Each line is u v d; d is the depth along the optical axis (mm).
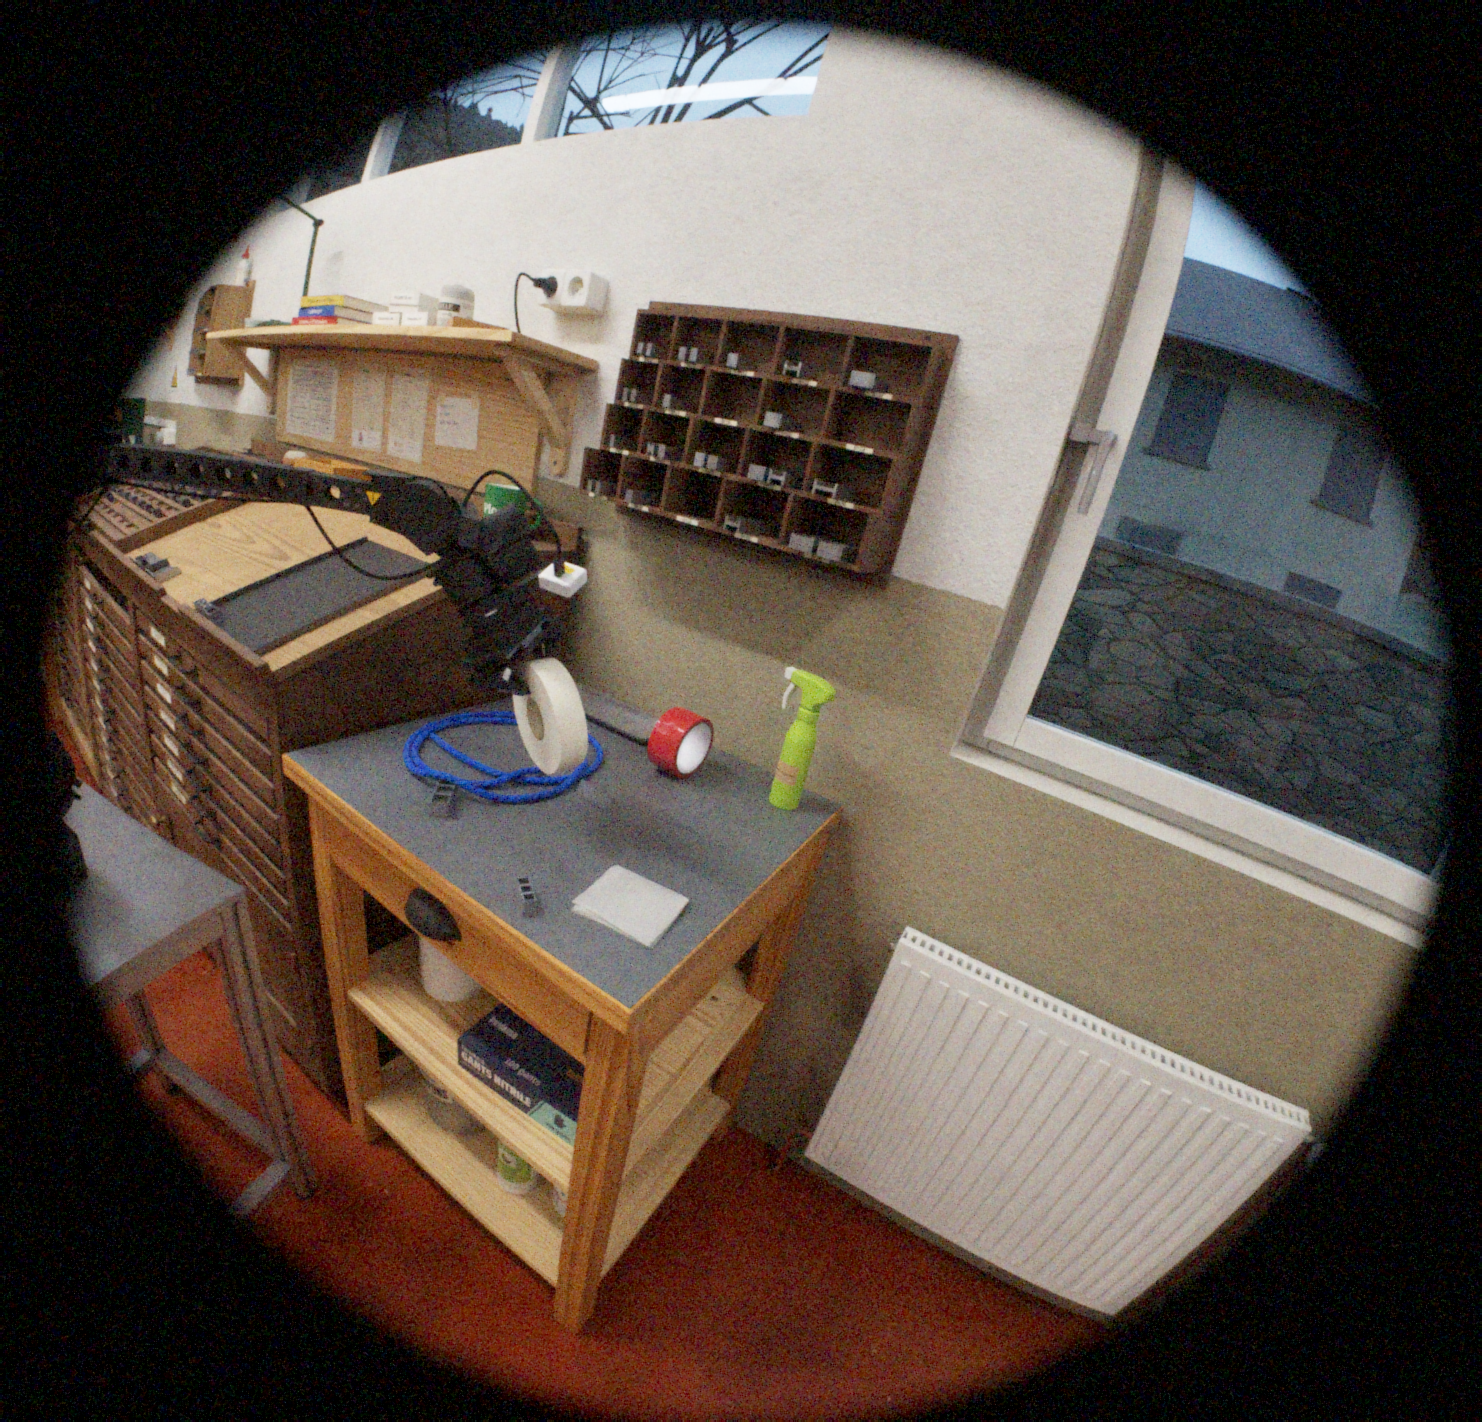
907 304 839
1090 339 743
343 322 1198
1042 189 716
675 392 1022
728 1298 1047
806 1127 1304
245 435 1808
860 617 985
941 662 941
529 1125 855
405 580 965
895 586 947
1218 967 839
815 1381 924
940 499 886
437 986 1003
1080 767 924
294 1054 1167
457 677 1071
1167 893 855
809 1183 1304
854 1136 1140
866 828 1068
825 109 810
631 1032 617
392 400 1384
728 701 1143
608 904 688
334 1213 995
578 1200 767
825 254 873
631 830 844
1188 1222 851
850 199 834
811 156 841
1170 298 720
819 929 1164
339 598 930
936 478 882
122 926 620
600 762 987
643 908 696
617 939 650
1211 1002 853
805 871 1060
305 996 1026
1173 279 711
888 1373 950
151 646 1073
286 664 791
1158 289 723
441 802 776
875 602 968
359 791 777
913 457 870
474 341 997
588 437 1156
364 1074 1076
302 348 1556
